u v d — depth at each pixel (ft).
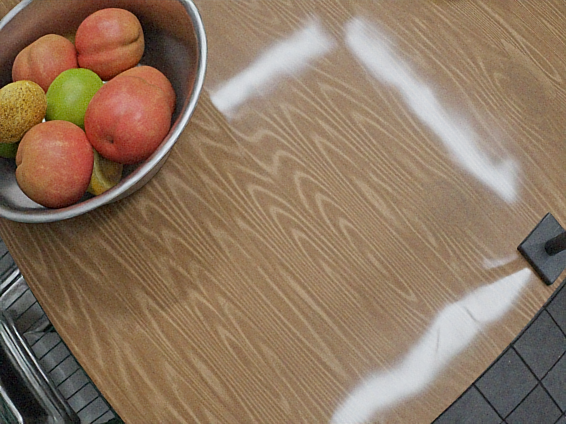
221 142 1.898
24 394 2.318
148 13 1.759
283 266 1.771
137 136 1.447
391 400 1.640
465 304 1.722
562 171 1.849
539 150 1.874
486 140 1.886
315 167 1.865
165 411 1.641
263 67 1.982
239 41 2.018
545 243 1.733
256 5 2.068
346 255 1.778
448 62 1.981
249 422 1.630
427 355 1.678
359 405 1.639
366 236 1.794
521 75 1.967
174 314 1.732
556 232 1.743
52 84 1.546
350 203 1.827
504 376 4.373
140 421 1.630
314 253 1.782
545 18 2.060
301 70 1.975
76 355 1.693
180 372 1.678
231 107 1.936
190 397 1.654
